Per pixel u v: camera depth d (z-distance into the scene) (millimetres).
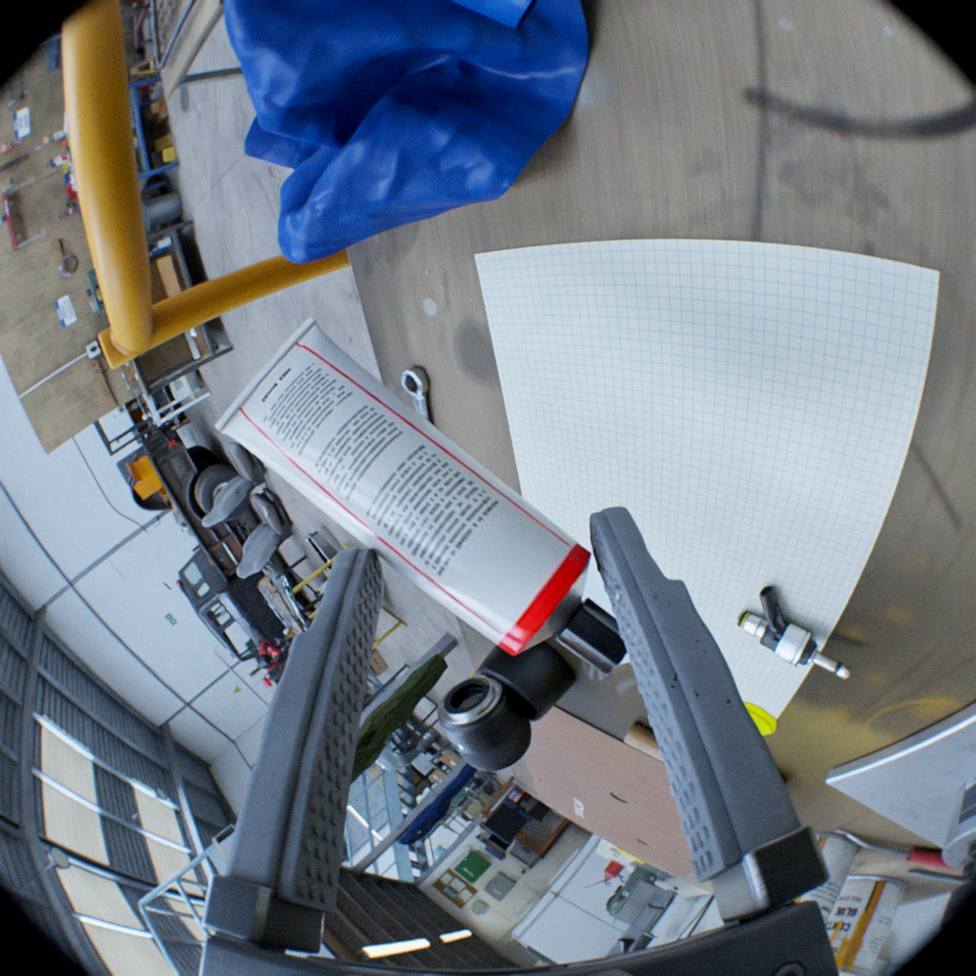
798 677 209
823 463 148
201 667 9299
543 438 252
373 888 3430
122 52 184
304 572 6498
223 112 1586
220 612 6196
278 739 71
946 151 52
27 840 1987
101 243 326
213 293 691
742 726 59
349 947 1859
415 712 7438
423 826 3792
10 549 5027
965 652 120
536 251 185
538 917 1705
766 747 54
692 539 218
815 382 134
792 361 137
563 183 157
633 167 135
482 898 4392
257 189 1798
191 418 7163
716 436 178
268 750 69
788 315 129
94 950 1395
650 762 395
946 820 133
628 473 224
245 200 1930
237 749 10132
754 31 70
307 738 71
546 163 155
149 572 7813
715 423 175
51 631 5925
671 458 201
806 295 120
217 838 2011
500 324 225
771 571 192
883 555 143
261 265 754
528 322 212
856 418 128
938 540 119
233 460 4594
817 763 230
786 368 140
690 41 87
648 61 101
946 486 109
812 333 126
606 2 90
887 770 168
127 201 313
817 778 237
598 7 93
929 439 109
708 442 183
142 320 517
